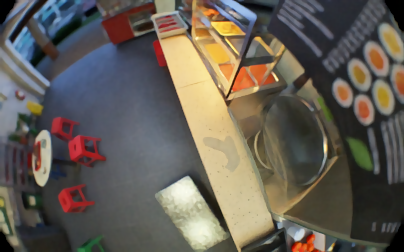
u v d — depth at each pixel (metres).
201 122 0.828
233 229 0.617
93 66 2.090
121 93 1.851
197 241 0.964
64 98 1.815
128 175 1.465
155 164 1.536
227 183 0.713
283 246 0.503
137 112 1.751
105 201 1.310
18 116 0.821
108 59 2.140
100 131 1.631
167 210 1.065
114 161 1.509
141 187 1.429
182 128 1.701
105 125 1.666
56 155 1.416
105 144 1.574
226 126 0.826
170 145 1.622
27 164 1.006
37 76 1.365
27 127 1.147
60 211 1.069
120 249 1.068
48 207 1.002
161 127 1.693
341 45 0.108
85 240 0.990
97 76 1.983
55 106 1.746
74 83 1.943
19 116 0.859
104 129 1.645
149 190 1.425
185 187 1.149
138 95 1.843
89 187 1.342
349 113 0.146
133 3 1.604
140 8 1.630
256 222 0.630
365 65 0.073
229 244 1.215
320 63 0.183
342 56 0.119
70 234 0.943
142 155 1.562
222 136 0.804
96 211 1.234
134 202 1.356
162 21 1.144
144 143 1.614
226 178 0.723
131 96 1.835
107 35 1.873
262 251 0.511
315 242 0.471
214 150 0.775
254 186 0.709
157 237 1.216
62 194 0.870
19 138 0.824
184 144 1.634
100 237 1.047
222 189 0.701
